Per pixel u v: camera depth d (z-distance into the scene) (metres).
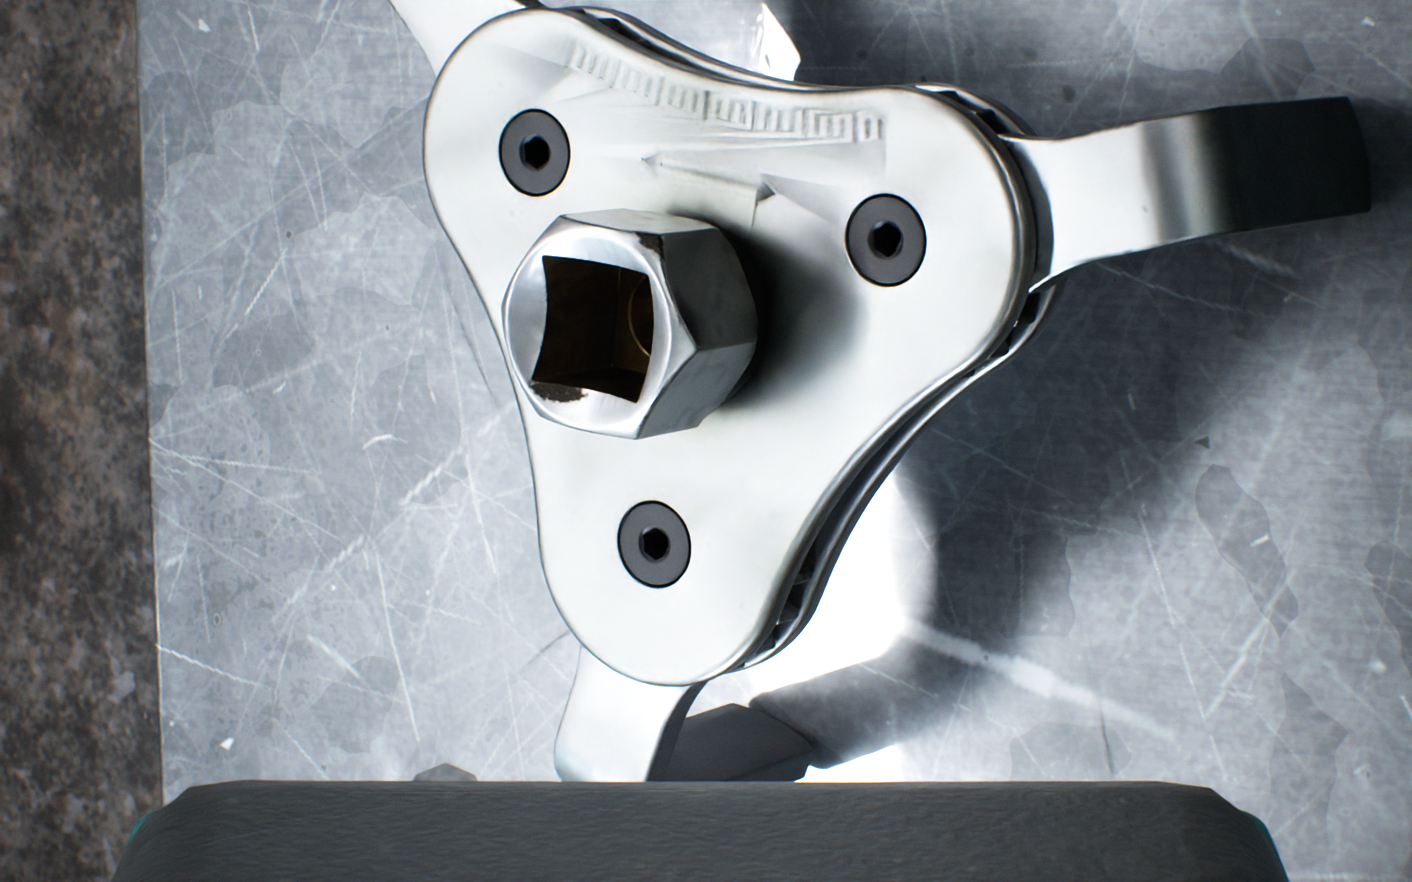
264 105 0.448
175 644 0.467
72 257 1.638
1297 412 0.376
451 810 0.096
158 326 0.462
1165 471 0.385
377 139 0.438
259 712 0.460
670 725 0.379
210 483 0.460
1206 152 0.340
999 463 0.396
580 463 0.376
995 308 0.347
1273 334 0.376
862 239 0.354
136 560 1.639
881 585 0.406
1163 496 0.386
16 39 1.642
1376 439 0.371
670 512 0.370
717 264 0.354
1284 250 0.374
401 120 0.436
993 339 0.348
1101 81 0.384
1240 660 0.383
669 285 0.347
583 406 0.354
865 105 0.352
